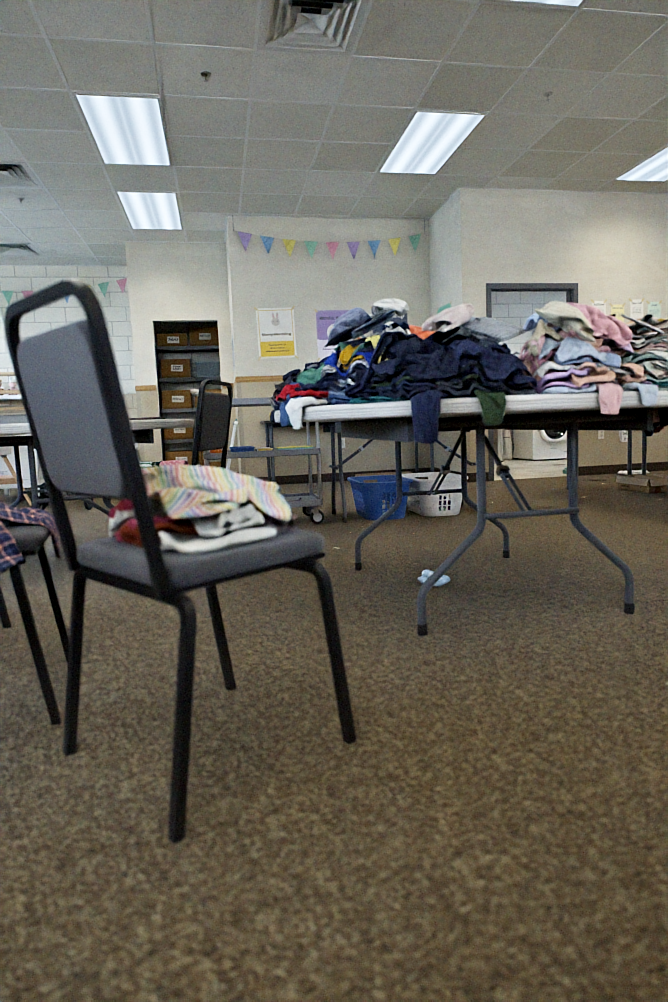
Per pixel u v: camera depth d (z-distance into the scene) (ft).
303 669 5.841
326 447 24.387
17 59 12.859
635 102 15.709
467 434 21.928
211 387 30.447
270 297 23.460
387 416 6.010
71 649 4.450
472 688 5.282
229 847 3.407
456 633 6.648
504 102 15.440
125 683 5.685
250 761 4.273
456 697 5.124
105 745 4.573
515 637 6.456
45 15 11.548
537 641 6.316
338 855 3.309
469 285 21.439
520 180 20.597
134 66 13.276
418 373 5.848
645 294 22.669
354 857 3.288
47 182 19.193
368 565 9.964
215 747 4.480
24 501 21.845
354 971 2.606
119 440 3.301
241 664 6.026
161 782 4.063
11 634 7.226
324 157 18.197
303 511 15.514
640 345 6.767
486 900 2.959
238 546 3.940
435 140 17.346
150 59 13.048
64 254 26.946
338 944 2.744
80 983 2.602
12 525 5.221
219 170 18.814
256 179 19.614
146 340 25.969
